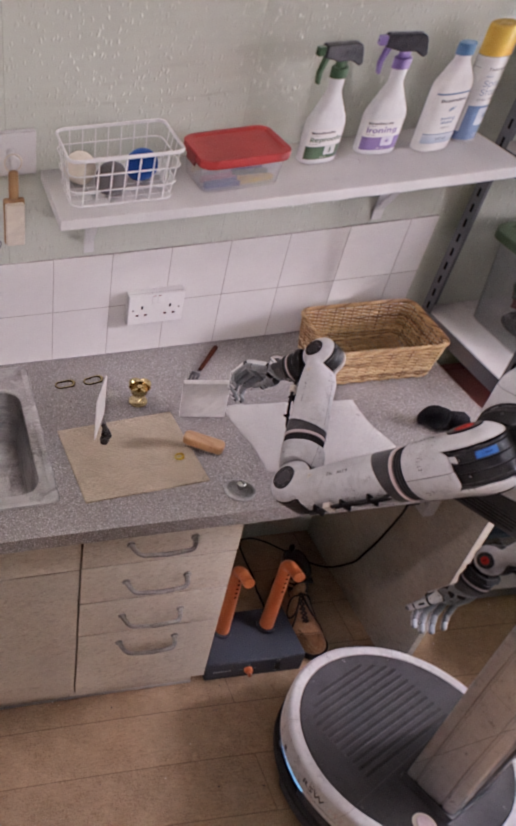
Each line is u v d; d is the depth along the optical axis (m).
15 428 2.009
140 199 1.573
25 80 1.572
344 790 1.861
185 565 1.818
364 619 2.468
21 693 2.117
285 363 1.642
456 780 1.733
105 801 2.099
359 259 1.991
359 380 1.952
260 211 1.857
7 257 1.834
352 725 1.974
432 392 1.919
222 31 1.572
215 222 1.858
